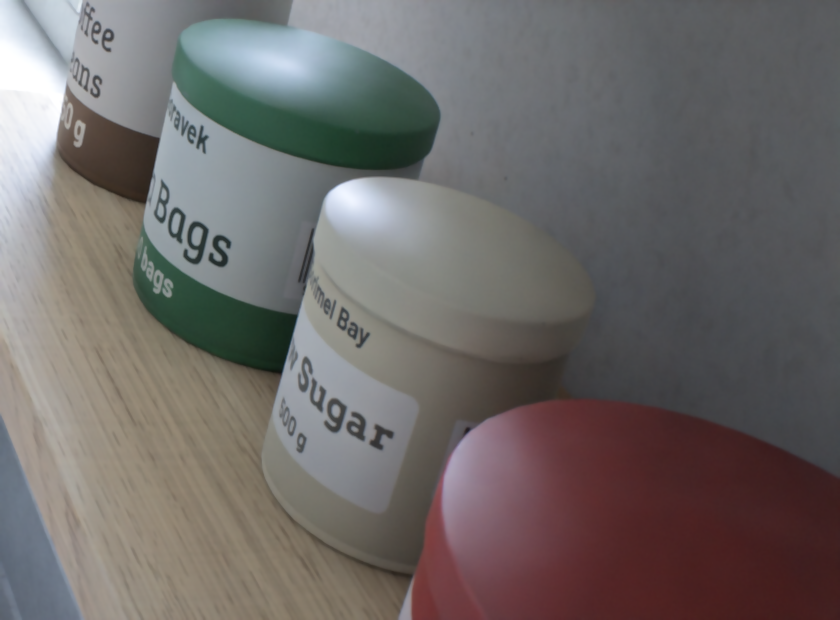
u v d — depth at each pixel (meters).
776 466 0.362
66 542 0.428
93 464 0.443
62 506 0.432
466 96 0.626
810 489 0.355
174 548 0.416
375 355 0.408
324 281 0.424
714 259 0.482
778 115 0.456
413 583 0.332
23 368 0.482
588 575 0.303
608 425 0.362
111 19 0.595
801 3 0.447
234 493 0.446
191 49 0.510
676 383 0.497
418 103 0.514
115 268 0.557
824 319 0.434
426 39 0.657
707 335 0.484
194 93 0.498
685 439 0.364
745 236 0.469
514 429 0.351
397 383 0.406
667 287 0.504
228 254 0.501
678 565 0.313
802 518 0.342
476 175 0.618
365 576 0.423
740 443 0.369
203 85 0.493
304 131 0.477
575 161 0.555
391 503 0.418
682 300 0.496
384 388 0.408
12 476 1.146
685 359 0.494
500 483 0.328
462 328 0.393
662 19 0.510
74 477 0.436
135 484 0.439
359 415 0.415
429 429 0.407
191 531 0.424
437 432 0.407
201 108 0.495
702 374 0.485
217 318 0.510
